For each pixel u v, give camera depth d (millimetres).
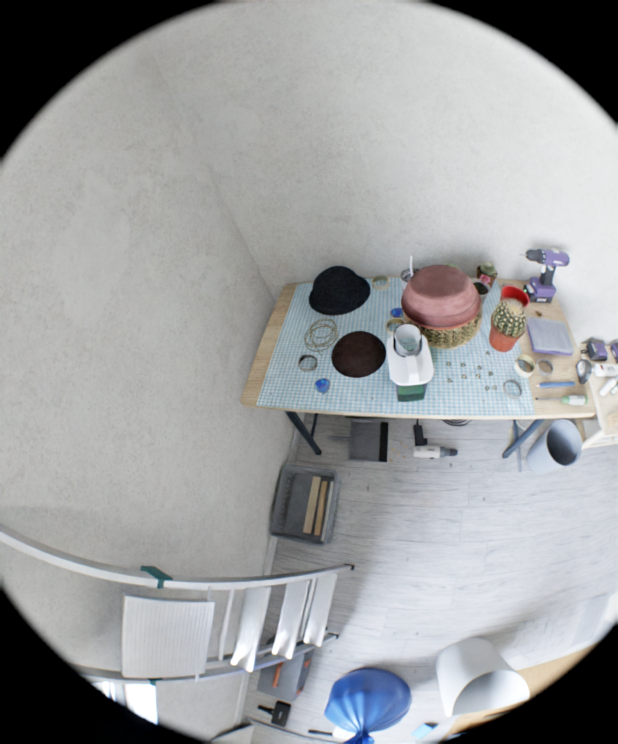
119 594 378
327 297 922
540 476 1062
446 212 734
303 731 429
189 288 740
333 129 566
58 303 340
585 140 253
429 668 648
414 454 1325
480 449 1273
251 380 901
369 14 172
